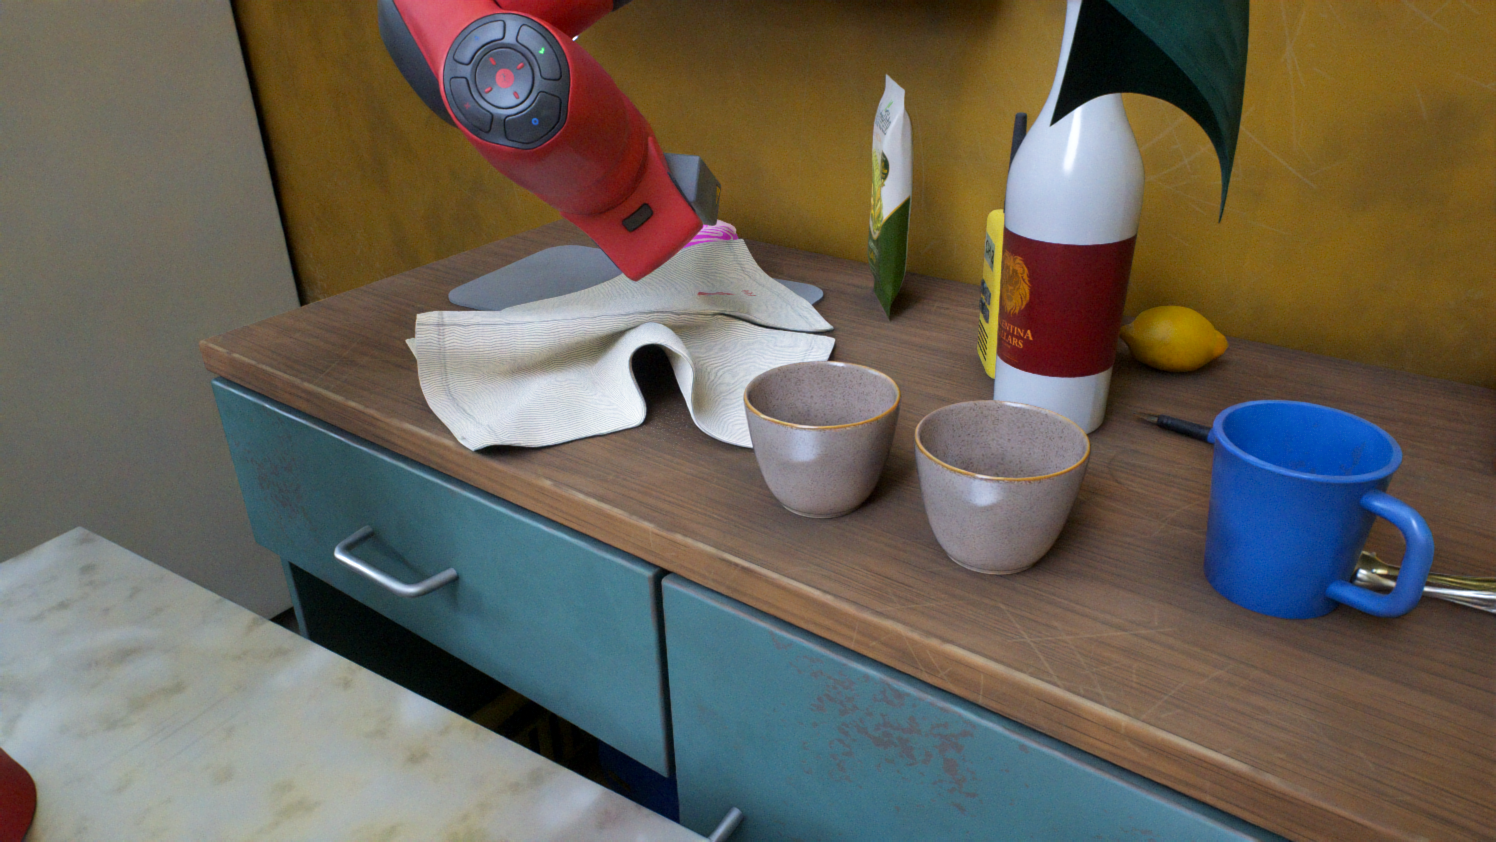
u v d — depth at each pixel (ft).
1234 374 2.551
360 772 1.929
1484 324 2.417
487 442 2.231
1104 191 2.016
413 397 2.543
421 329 2.454
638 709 2.254
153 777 1.930
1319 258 2.571
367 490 2.612
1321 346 2.645
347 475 2.645
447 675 3.890
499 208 4.344
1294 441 1.811
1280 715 1.522
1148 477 2.128
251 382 2.792
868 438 1.897
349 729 2.029
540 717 4.171
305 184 5.149
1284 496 1.610
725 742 2.109
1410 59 2.311
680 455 2.255
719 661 2.020
